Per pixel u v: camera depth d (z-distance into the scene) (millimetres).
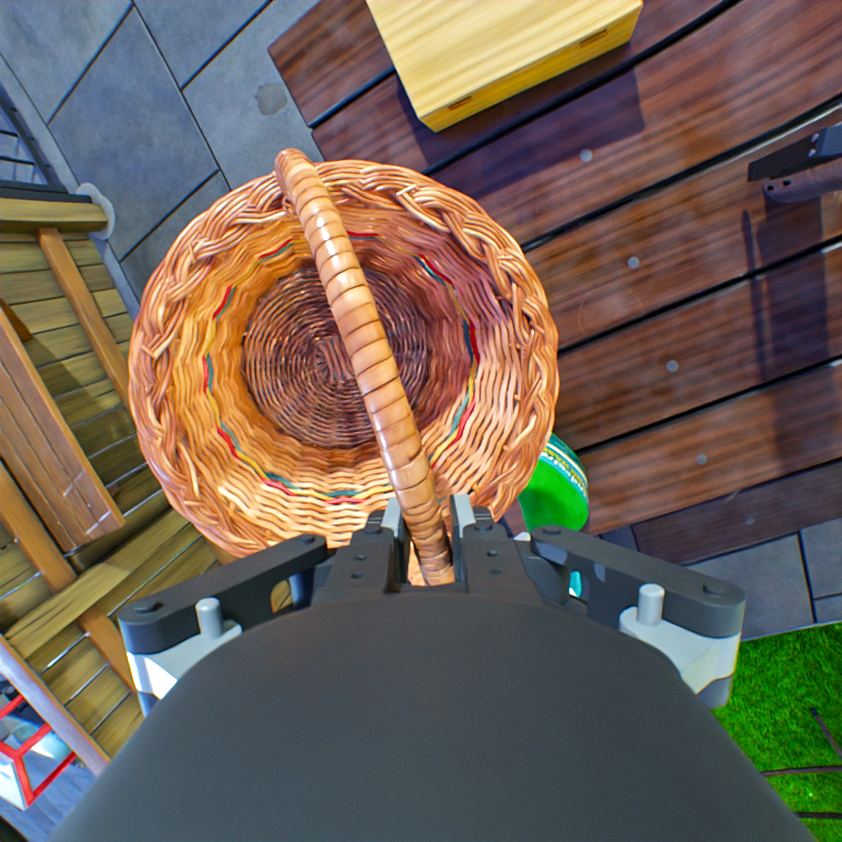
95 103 1393
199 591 97
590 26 366
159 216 1487
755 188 429
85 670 1086
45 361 1272
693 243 468
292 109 1236
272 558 116
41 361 1260
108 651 1126
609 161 463
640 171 458
